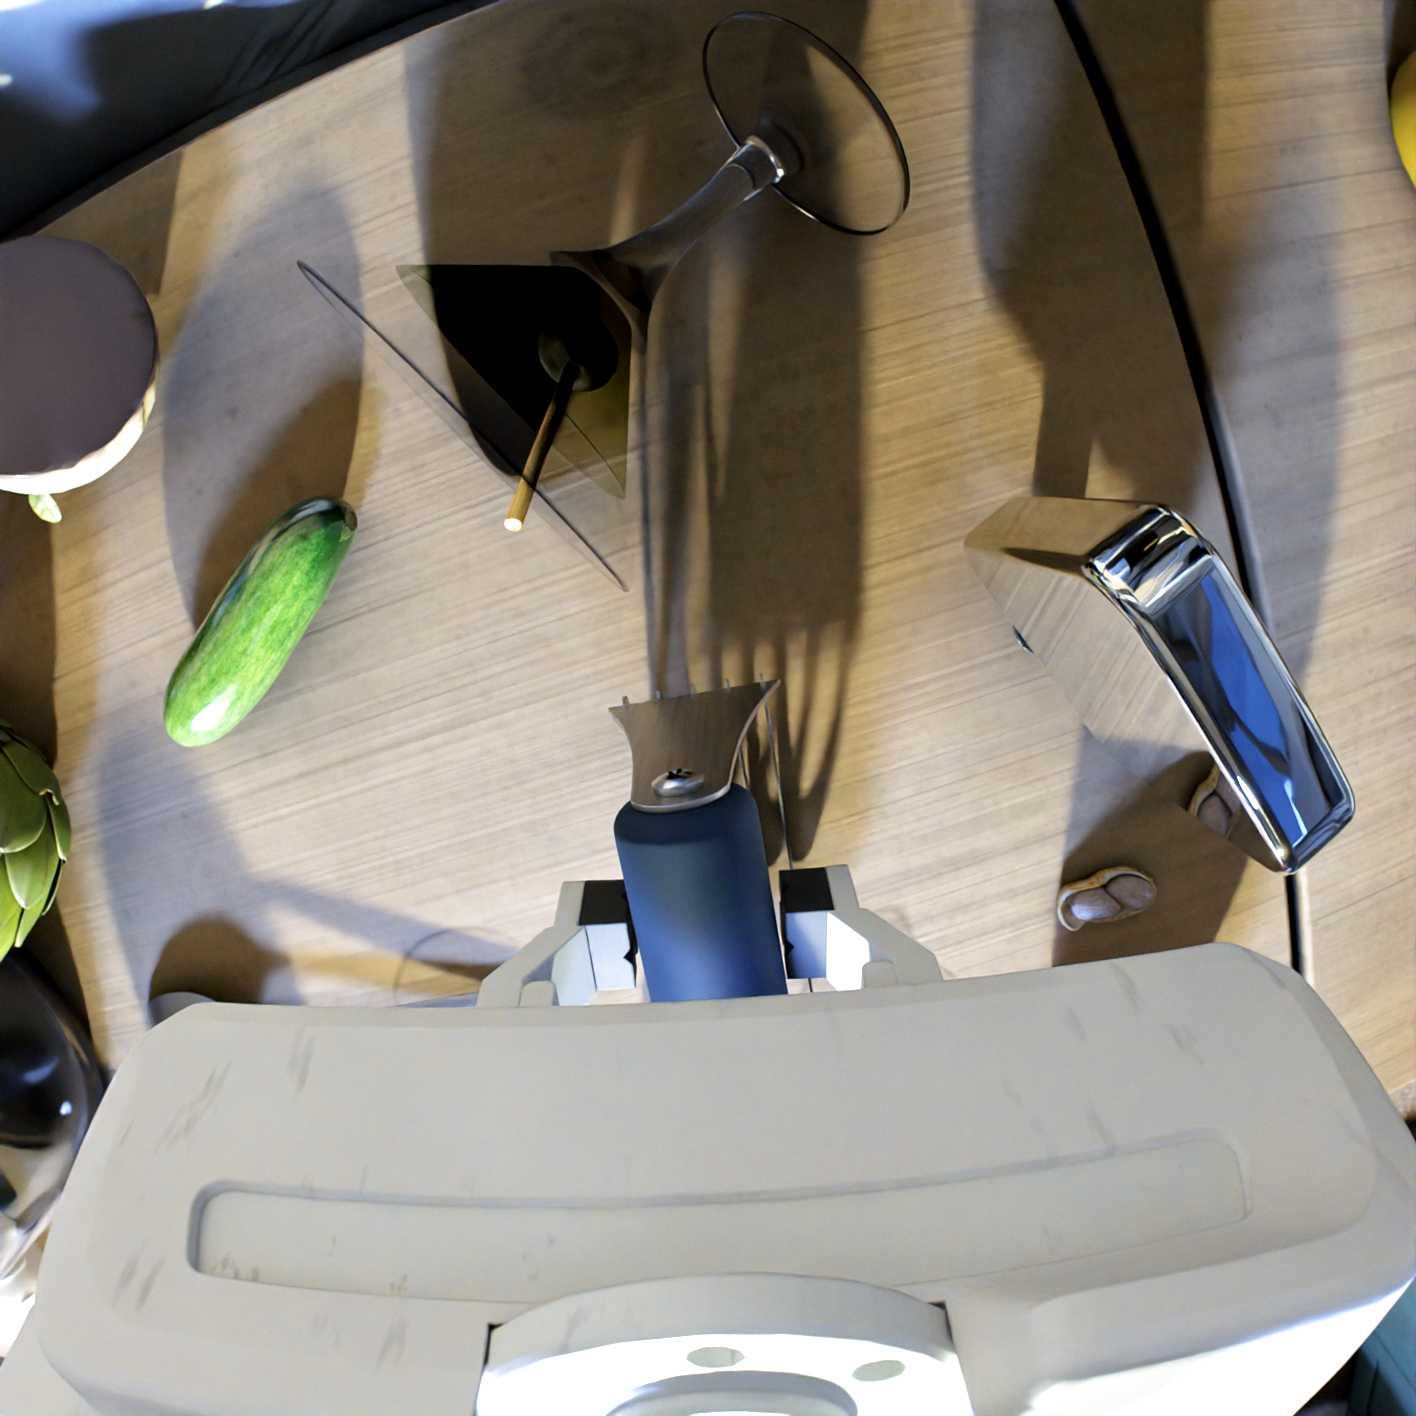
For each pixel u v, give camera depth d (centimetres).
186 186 26.0
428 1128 11.7
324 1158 11.2
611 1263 10.0
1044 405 27.0
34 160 29.6
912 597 28.3
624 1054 13.0
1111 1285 7.8
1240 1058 11.5
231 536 28.4
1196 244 25.7
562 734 29.4
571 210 26.2
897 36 24.7
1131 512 16.5
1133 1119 10.9
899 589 28.2
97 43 24.8
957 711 28.9
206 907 31.1
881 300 26.5
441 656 29.0
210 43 28.1
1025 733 29.0
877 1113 11.6
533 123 25.6
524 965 16.1
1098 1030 12.5
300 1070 12.7
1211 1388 7.6
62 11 22.2
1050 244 25.9
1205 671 15.7
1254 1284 7.5
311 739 29.7
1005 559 21.2
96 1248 9.4
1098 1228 9.7
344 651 29.0
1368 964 30.5
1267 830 16.5
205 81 30.4
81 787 30.3
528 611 28.6
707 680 28.9
